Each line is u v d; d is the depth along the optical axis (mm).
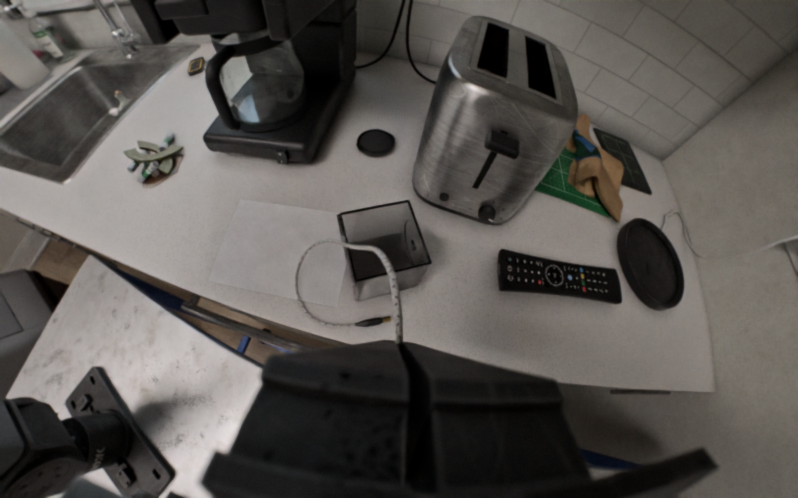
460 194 333
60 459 113
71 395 200
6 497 78
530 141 237
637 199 473
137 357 248
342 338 296
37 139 415
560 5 354
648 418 451
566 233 399
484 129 242
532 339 323
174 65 468
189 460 216
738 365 298
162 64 476
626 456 464
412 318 316
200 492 204
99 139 356
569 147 488
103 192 318
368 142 406
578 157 449
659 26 313
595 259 388
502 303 338
